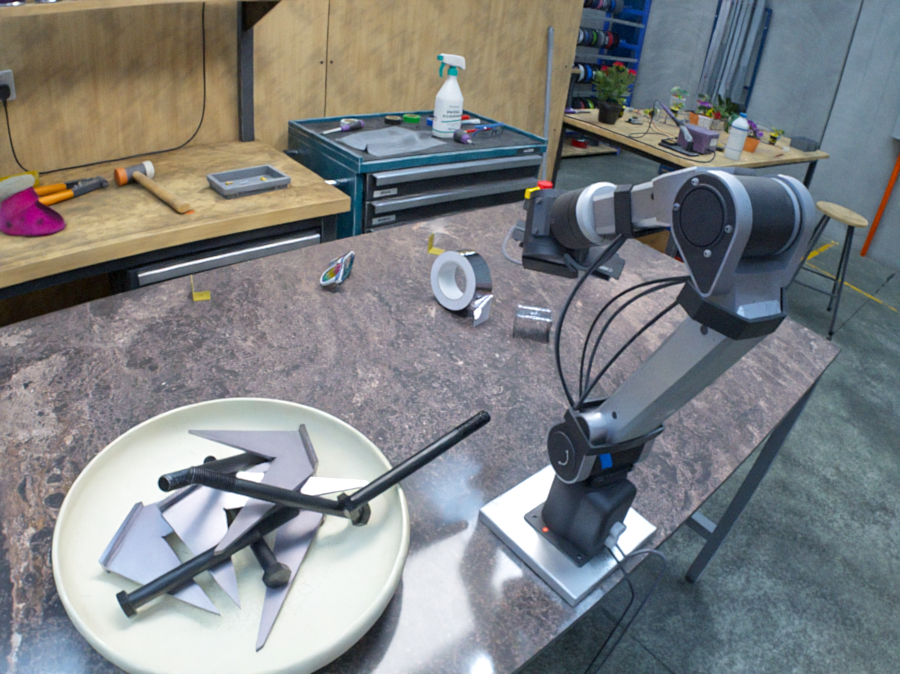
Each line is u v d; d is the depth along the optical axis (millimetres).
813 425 2240
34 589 485
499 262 1235
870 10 3624
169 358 834
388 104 1985
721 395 909
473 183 1733
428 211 1677
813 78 4203
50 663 426
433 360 907
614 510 559
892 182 3891
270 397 790
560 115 2562
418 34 1906
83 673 427
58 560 455
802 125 4423
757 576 1573
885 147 3899
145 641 448
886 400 2460
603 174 5042
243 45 1489
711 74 4866
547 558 594
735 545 1675
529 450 759
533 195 593
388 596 488
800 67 4261
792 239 367
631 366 953
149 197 1227
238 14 1449
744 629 1414
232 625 487
